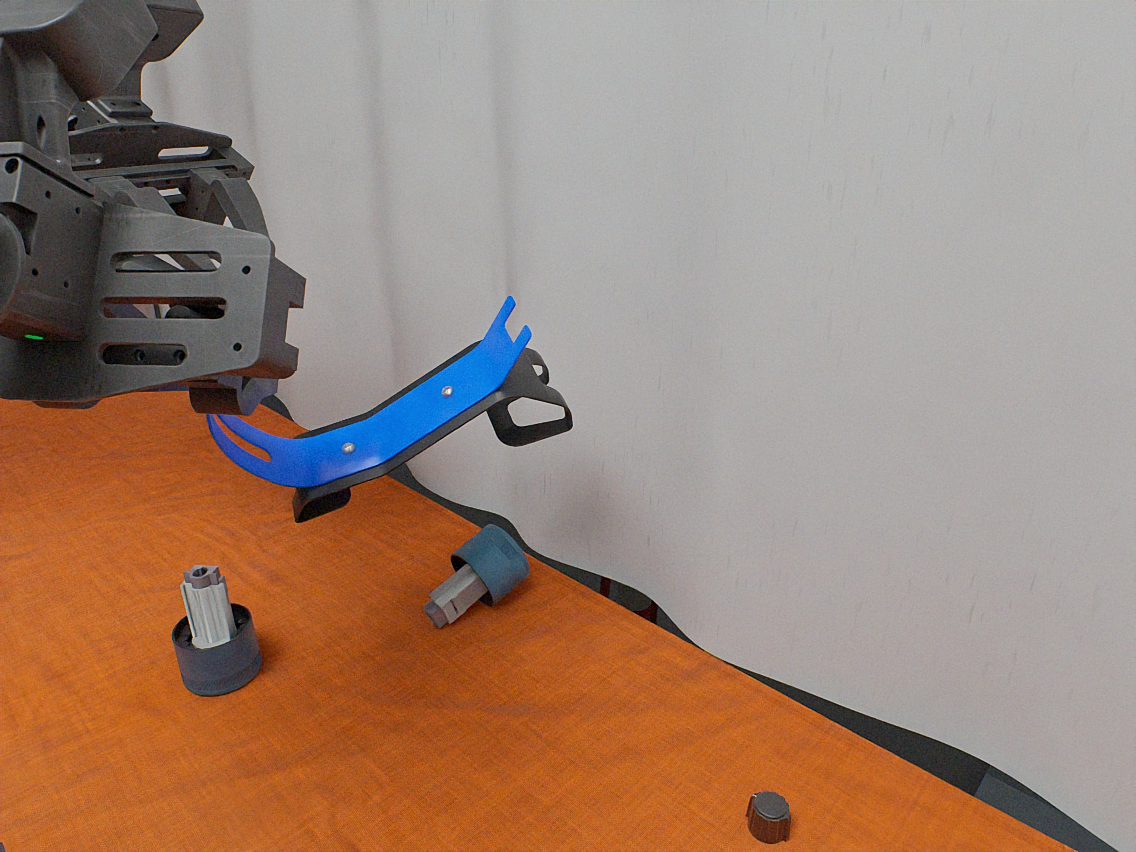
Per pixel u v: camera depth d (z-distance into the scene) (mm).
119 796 353
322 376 761
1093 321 288
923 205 313
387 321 676
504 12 457
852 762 378
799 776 370
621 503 511
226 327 218
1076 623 323
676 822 345
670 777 370
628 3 398
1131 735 310
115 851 324
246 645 425
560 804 355
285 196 705
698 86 375
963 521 345
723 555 433
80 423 817
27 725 394
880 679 397
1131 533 296
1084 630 320
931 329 327
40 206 202
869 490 368
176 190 943
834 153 330
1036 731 350
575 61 427
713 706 417
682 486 454
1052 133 277
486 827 342
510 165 489
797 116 335
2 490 661
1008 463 325
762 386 386
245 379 272
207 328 219
